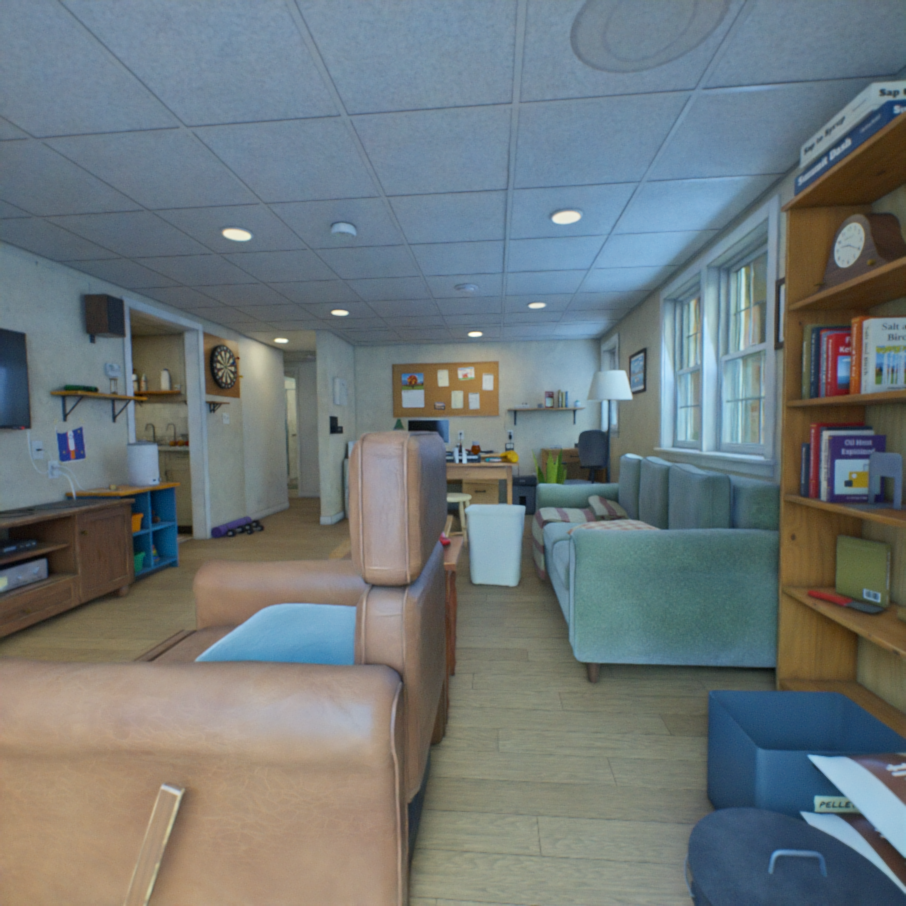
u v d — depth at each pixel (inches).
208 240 112.54
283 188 89.17
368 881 31.19
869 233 55.99
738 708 53.13
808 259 68.15
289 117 69.16
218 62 58.75
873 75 62.51
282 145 75.86
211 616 60.05
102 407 139.54
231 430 207.64
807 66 60.78
